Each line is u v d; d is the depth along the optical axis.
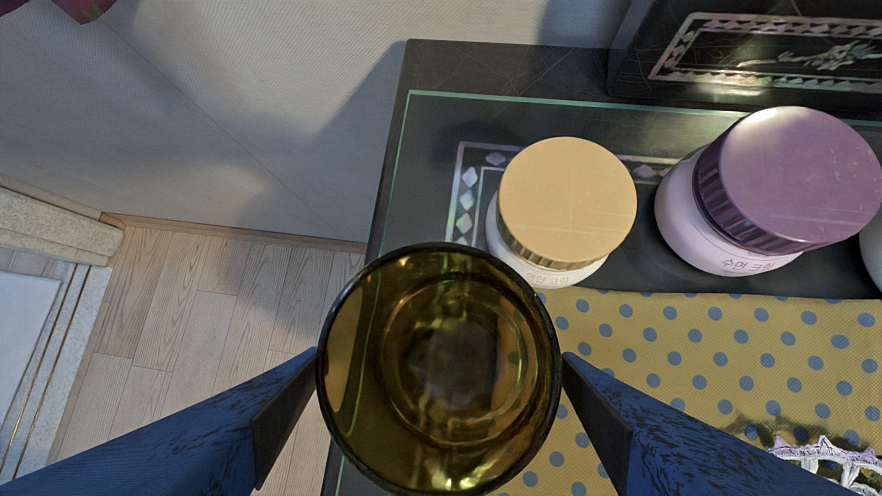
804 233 0.150
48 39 0.339
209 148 0.515
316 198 0.651
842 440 0.177
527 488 0.182
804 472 0.069
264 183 0.616
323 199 0.650
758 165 0.158
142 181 0.696
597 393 0.102
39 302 0.999
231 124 0.442
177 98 0.404
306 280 0.962
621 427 0.087
